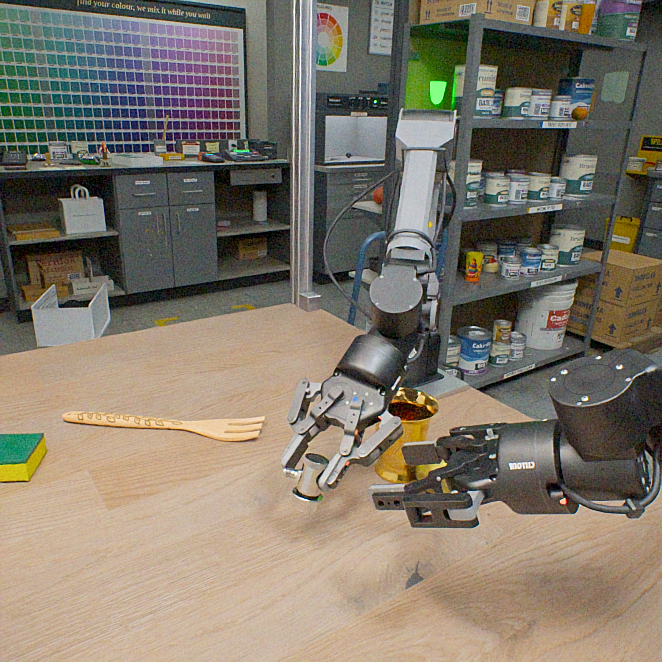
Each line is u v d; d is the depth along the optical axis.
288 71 4.344
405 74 2.376
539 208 2.589
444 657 0.505
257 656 0.501
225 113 6.176
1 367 1.021
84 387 0.959
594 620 0.546
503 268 2.750
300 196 1.275
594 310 3.150
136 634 0.518
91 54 5.284
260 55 6.227
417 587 0.578
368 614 0.545
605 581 0.592
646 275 3.131
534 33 2.226
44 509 0.672
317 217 4.365
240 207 4.774
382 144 4.530
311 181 1.279
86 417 0.842
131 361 1.060
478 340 2.746
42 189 3.893
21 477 0.714
